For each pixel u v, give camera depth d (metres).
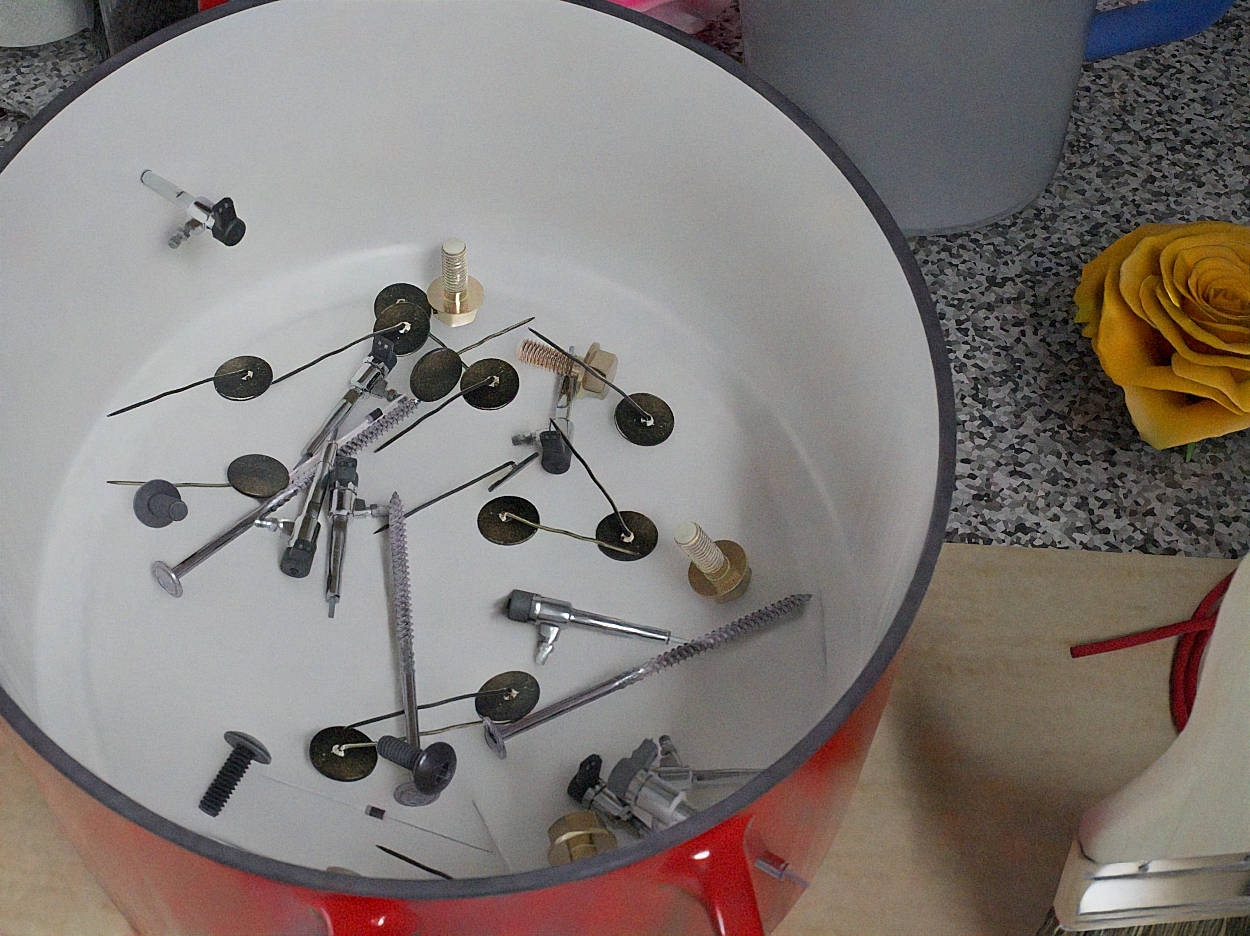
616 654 0.565
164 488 0.592
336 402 0.626
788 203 0.572
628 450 0.614
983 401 0.642
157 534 0.592
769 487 0.604
